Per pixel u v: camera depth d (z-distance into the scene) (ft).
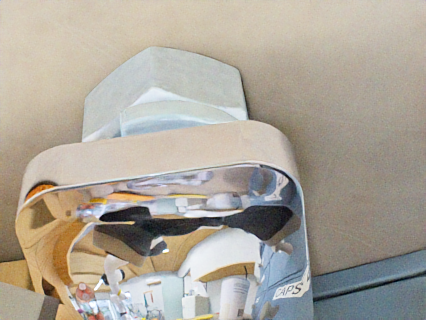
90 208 0.367
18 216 0.368
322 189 0.584
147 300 0.366
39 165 0.376
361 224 0.607
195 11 0.492
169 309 0.362
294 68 0.520
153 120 0.446
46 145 0.545
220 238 0.372
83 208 0.367
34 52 0.502
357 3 0.495
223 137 0.370
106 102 0.489
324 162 0.569
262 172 0.361
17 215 0.368
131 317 0.366
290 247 0.384
